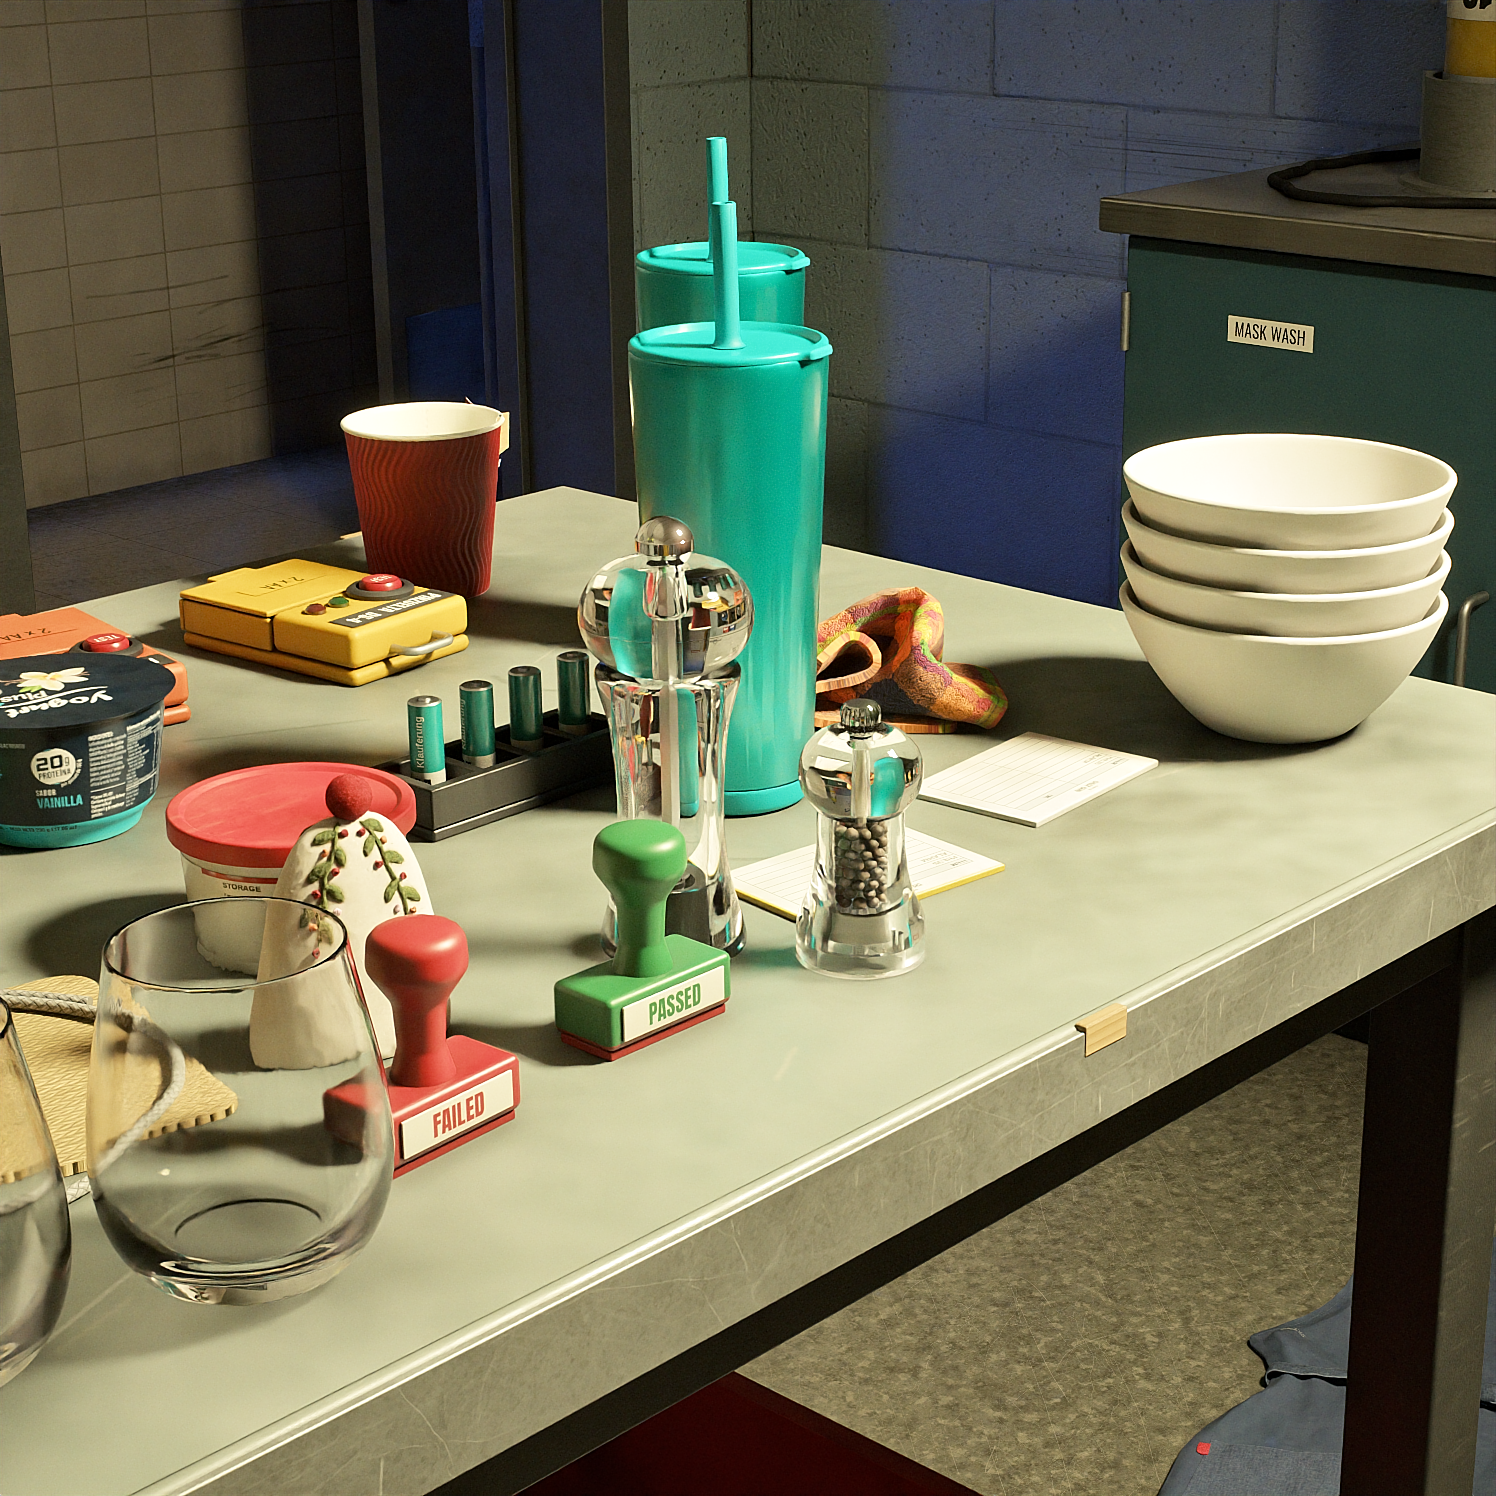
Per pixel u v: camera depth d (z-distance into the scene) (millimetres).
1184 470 1339
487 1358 811
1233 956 1066
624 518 1710
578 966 1059
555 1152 914
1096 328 3716
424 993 893
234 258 5572
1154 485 1321
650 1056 983
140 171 5370
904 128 3858
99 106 5275
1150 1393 2363
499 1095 924
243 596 1444
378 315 5708
